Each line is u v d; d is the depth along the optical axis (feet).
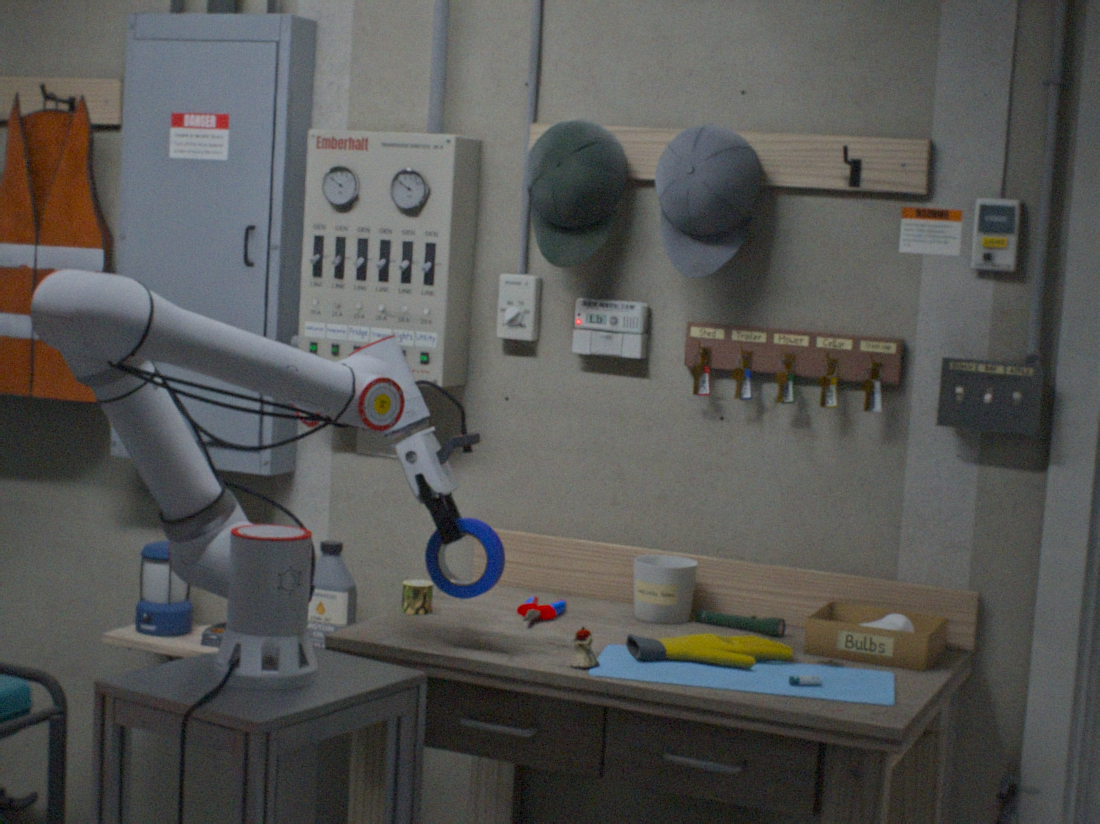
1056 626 9.629
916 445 9.894
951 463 9.826
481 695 9.162
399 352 9.081
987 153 9.630
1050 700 9.669
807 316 10.082
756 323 10.199
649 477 10.517
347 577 10.997
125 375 8.208
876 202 9.884
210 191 11.143
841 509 10.085
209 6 11.172
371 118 11.055
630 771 8.873
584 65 10.490
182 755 7.832
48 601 12.287
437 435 11.034
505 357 10.820
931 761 9.830
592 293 10.573
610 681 8.707
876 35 9.816
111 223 11.860
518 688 8.904
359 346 10.772
